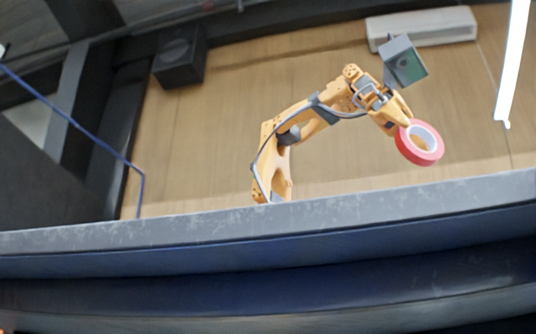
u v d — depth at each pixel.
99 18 5.021
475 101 3.612
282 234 0.315
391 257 0.345
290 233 0.314
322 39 4.524
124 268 0.386
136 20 5.383
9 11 5.164
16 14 5.190
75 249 0.364
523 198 0.271
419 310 0.509
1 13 5.206
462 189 0.290
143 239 0.348
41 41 5.577
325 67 4.308
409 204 0.297
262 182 0.644
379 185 3.503
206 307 0.369
